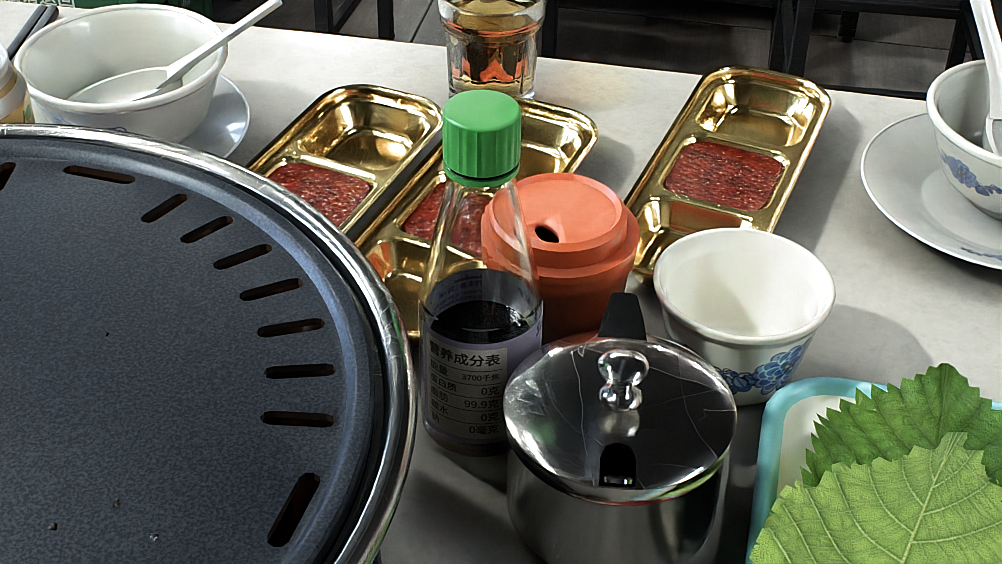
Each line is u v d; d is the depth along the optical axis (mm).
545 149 784
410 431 458
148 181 571
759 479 566
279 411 467
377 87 795
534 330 568
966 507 526
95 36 785
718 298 653
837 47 2434
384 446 452
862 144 797
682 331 601
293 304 511
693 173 747
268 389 474
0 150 583
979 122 762
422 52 871
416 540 563
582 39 2439
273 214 548
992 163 682
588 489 513
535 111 785
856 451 560
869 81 2344
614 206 615
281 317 504
